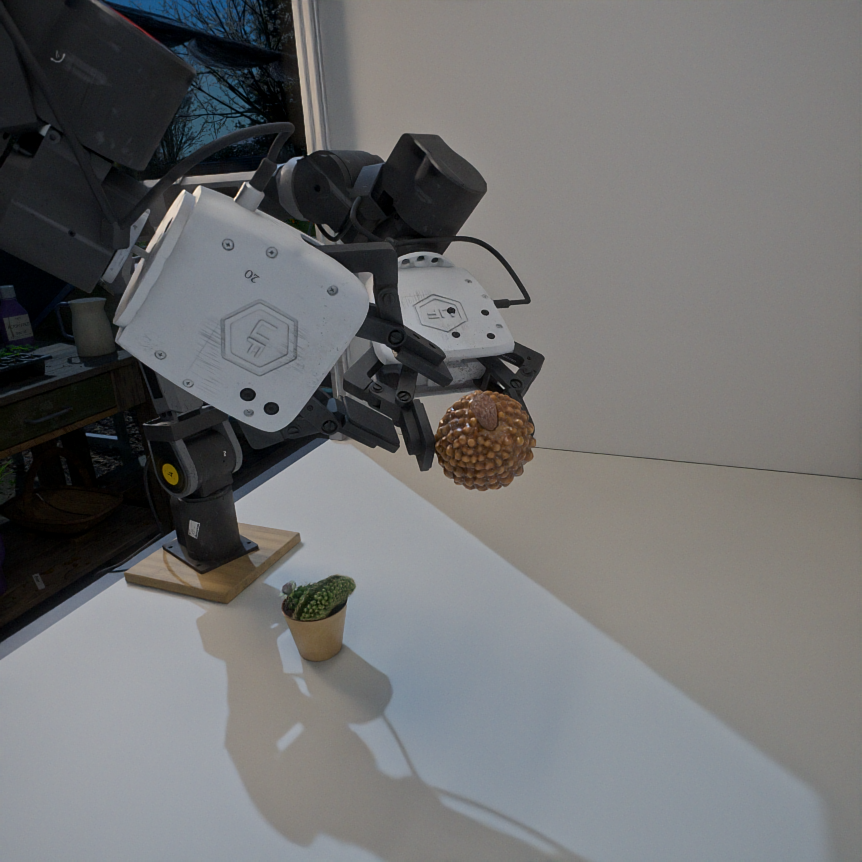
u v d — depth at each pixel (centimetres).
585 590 77.8
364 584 81.2
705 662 65.6
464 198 54.0
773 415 102.7
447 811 51.6
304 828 50.8
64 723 62.2
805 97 88.5
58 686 66.9
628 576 80.1
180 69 29.9
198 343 34.8
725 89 91.4
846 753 54.8
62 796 54.6
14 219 29.7
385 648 69.9
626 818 50.3
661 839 48.6
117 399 198.2
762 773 53.4
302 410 39.9
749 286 98.2
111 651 71.7
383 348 49.0
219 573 82.5
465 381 53.1
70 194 30.2
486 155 105.9
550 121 100.8
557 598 76.6
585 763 55.1
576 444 116.1
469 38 101.2
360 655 69.1
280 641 71.8
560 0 95.2
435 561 85.3
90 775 56.5
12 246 30.8
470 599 77.3
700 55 91.2
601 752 56.1
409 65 105.7
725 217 96.4
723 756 55.1
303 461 118.3
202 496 81.9
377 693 63.8
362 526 94.9
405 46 105.0
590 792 52.5
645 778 53.5
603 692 62.5
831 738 56.3
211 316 34.2
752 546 84.9
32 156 29.6
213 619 76.1
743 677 63.4
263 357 36.1
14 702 65.1
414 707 61.9
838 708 59.3
